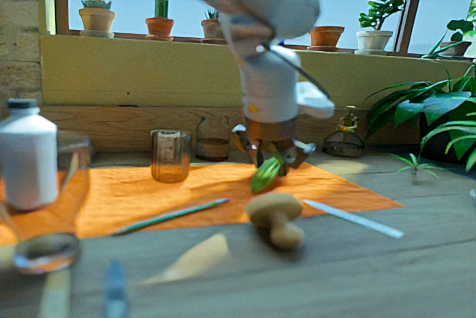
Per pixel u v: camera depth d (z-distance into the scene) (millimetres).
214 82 722
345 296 255
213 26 721
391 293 260
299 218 396
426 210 435
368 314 236
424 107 645
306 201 444
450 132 618
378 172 610
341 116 815
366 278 279
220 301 244
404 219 403
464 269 297
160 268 284
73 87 648
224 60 713
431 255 320
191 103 722
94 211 393
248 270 285
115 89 670
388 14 816
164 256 303
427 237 358
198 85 714
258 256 308
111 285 253
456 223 397
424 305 247
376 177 577
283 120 414
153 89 691
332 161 680
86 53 636
